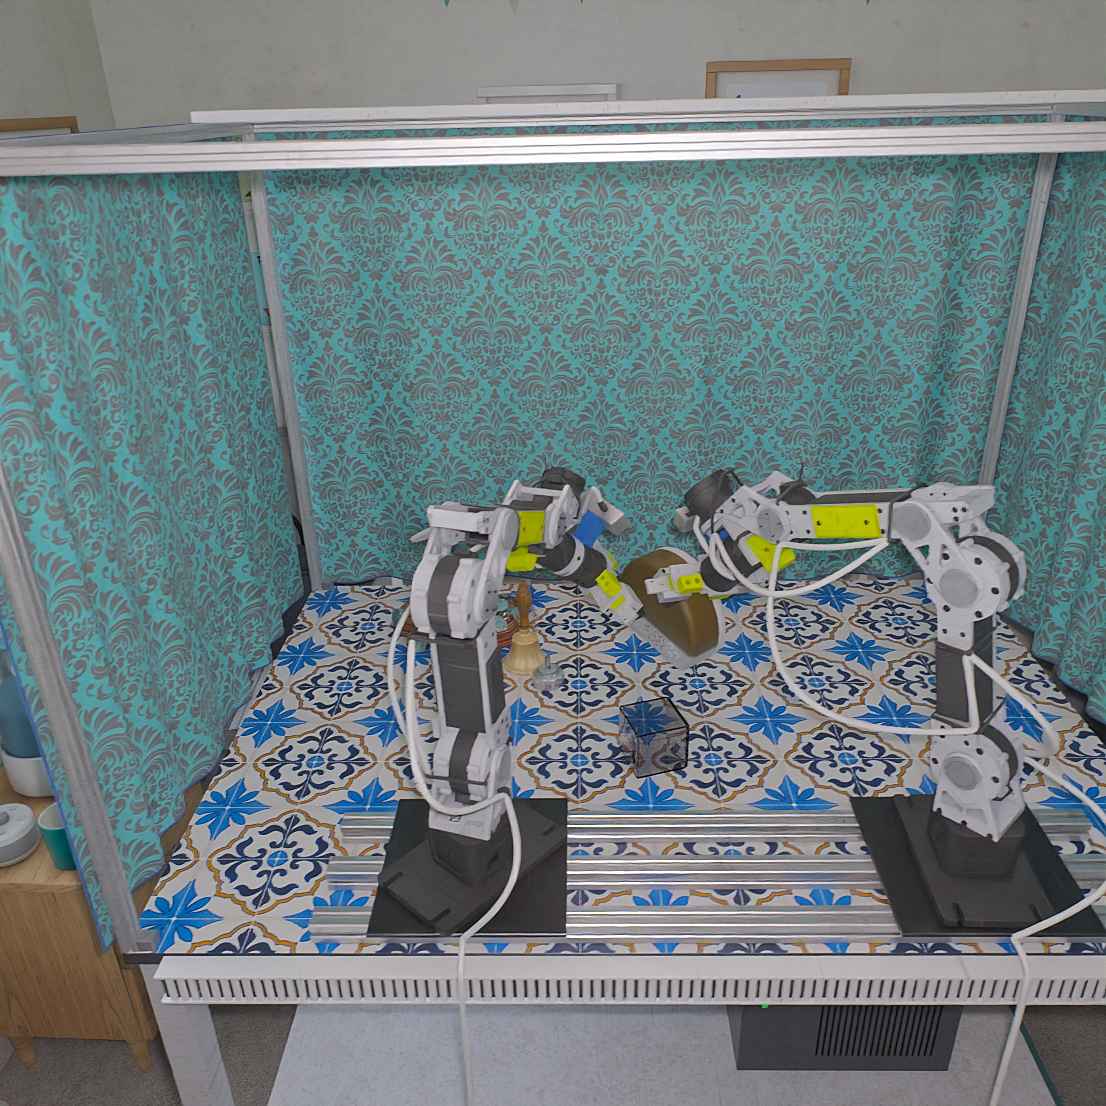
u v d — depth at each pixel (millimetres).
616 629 1725
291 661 1651
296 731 1468
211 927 1124
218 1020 1968
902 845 1170
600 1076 1590
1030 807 1278
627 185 1578
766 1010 1527
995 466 1743
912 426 1741
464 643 975
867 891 1152
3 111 1894
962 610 1012
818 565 1877
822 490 1804
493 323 1693
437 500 1824
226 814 1301
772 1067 1588
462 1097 1562
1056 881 1112
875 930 1071
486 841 1095
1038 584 1652
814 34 2154
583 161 711
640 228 1614
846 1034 1549
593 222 1613
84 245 1056
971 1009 1689
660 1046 1637
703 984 1059
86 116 2193
